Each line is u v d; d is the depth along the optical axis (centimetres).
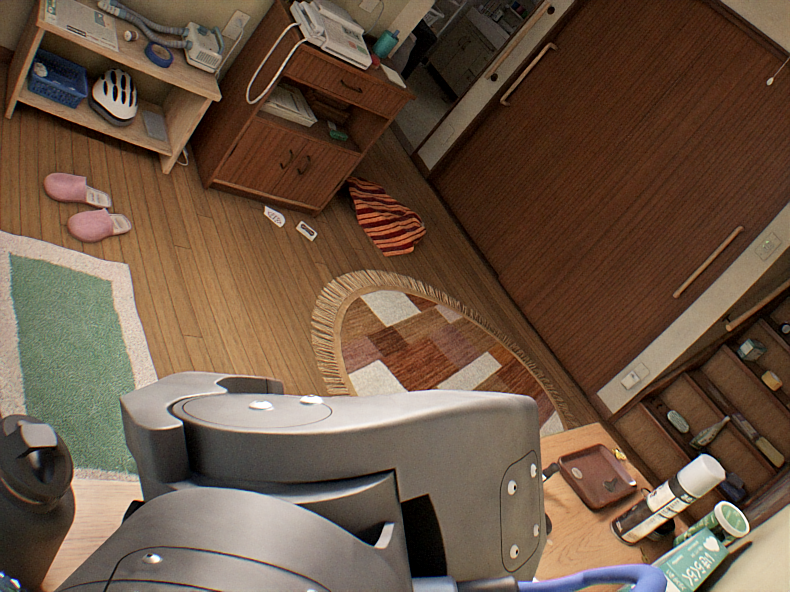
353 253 274.4
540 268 345.9
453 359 256.4
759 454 268.2
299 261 239.0
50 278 131.2
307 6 230.0
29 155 158.9
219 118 236.5
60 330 121.6
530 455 17.5
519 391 267.9
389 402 14.5
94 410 111.0
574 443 102.0
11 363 99.4
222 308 183.1
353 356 212.4
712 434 276.7
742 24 328.8
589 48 382.0
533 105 389.8
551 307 334.0
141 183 199.4
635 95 355.4
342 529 9.2
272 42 230.8
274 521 8.1
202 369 154.1
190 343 159.0
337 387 192.0
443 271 321.4
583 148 361.7
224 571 5.8
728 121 317.4
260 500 8.8
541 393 278.6
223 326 176.5
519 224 367.0
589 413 290.6
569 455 95.0
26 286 121.5
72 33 163.0
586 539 78.2
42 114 178.1
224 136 230.1
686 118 330.5
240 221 230.5
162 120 222.2
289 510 8.8
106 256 158.3
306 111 251.8
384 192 332.2
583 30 388.6
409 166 408.2
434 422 13.6
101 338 131.5
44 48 186.2
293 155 242.3
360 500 10.7
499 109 402.5
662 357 291.0
